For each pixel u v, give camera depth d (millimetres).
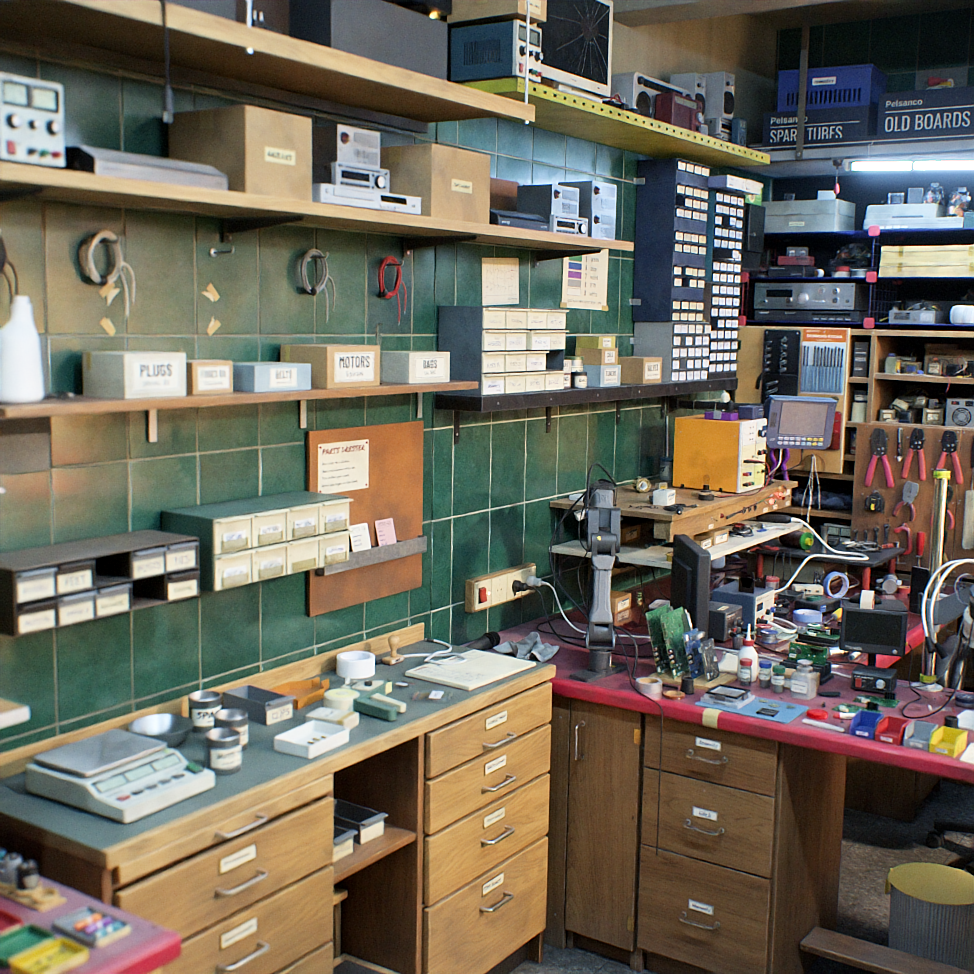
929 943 3430
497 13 3329
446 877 3071
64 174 2196
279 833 2551
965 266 4783
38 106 2195
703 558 3598
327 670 3326
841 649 3572
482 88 3370
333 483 3277
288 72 2769
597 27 3740
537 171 3969
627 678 3528
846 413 5092
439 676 3254
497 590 3939
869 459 5024
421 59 2934
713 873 3315
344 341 3286
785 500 4793
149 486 2789
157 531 2758
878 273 5160
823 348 5081
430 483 3657
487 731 3164
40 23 2339
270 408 3082
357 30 2739
